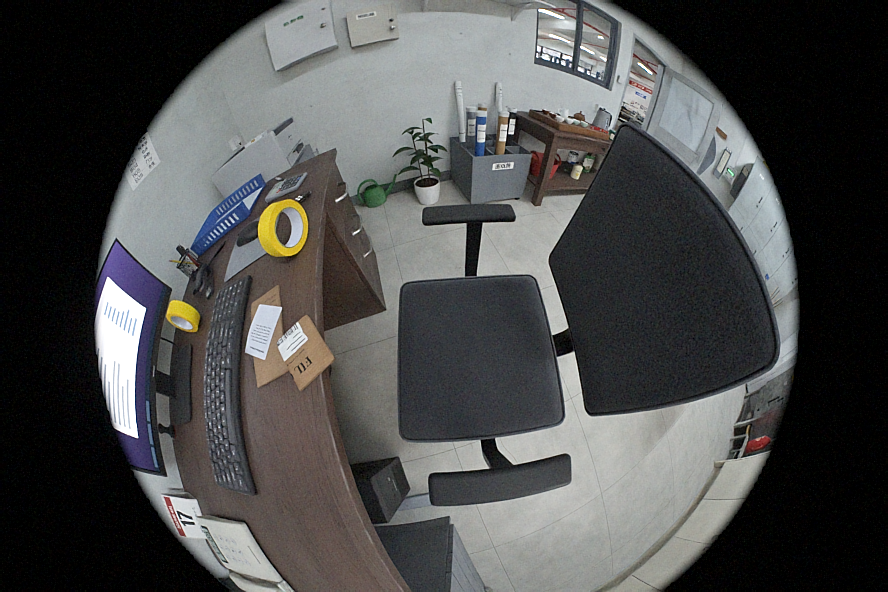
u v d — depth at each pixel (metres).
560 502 0.655
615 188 0.252
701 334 0.128
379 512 0.436
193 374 0.246
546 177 1.216
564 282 0.467
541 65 0.746
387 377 0.974
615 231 0.281
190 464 0.142
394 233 1.376
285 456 0.202
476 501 0.234
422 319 0.589
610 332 0.312
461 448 0.824
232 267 0.366
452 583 0.236
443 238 1.331
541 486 0.235
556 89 0.928
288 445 0.210
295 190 0.490
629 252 0.260
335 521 0.165
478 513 0.676
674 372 0.168
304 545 0.133
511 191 1.401
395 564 0.338
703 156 0.611
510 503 0.688
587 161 1.398
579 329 0.413
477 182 1.263
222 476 0.146
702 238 0.114
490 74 0.830
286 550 0.117
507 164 1.175
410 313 0.599
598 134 0.917
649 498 0.522
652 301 0.219
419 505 0.676
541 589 0.358
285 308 0.305
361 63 0.584
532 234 1.329
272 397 0.240
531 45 0.564
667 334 0.189
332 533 0.154
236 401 0.222
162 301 0.198
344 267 0.724
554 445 0.794
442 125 1.177
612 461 0.705
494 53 0.662
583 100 0.994
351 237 0.735
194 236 0.414
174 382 0.219
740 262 0.061
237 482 0.151
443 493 0.242
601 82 0.779
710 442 0.513
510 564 0.506
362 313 1.036
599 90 0.850
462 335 0.563
